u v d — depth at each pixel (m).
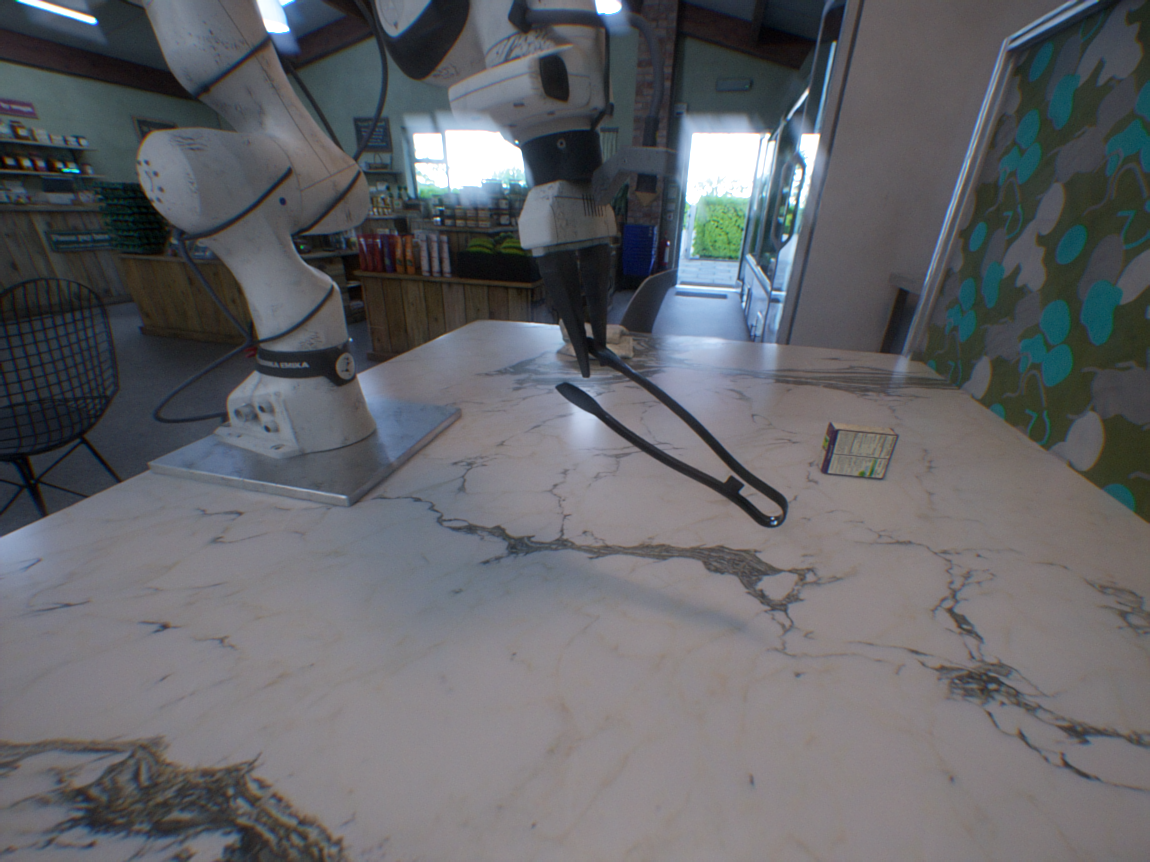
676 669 0.396
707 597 0.471
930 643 0.429
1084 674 0.405
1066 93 0.868
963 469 0.734
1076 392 0.758
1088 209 0.782
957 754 0.341
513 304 3.137
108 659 0.386
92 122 6.432
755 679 0.390
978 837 0.295
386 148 7.538
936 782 0.323
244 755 0.324
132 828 0.284
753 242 6.525
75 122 6.265
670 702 0.369
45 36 5.787
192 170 0.486
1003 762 0.337
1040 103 0.936
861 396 1.020
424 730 0.343
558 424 0.834
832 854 0.285
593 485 0.655
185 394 2.825
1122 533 0.594
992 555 0.546
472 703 0.363
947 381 1.136
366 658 0.395
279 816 0.292
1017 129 0.998
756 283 4.574
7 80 5.632
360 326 4.489
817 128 1.972
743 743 0.342
